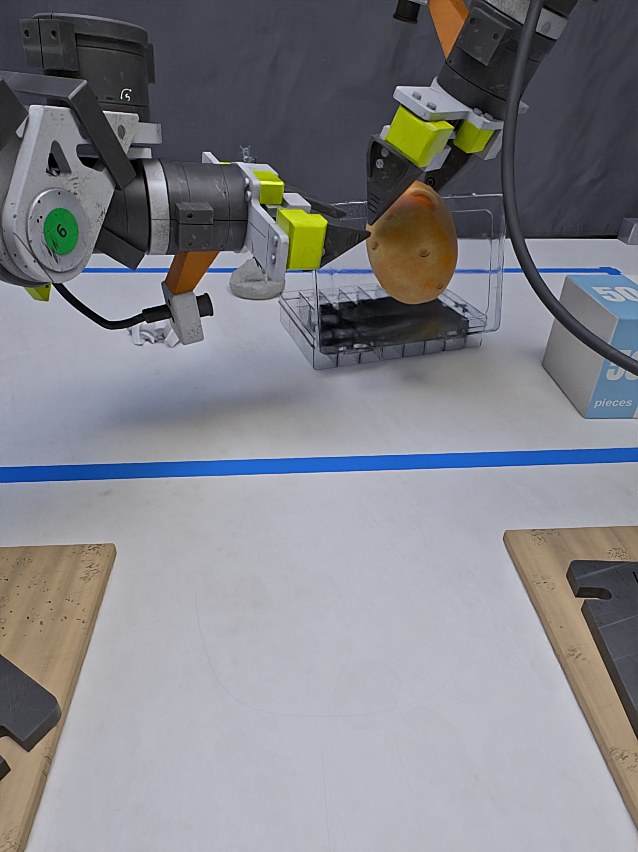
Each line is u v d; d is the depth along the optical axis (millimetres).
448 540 361
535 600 315
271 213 344
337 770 245
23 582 314
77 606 301
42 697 250
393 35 787
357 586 329
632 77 841
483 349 594
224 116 826
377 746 254
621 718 257
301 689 275
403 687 277
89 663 284
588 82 837
